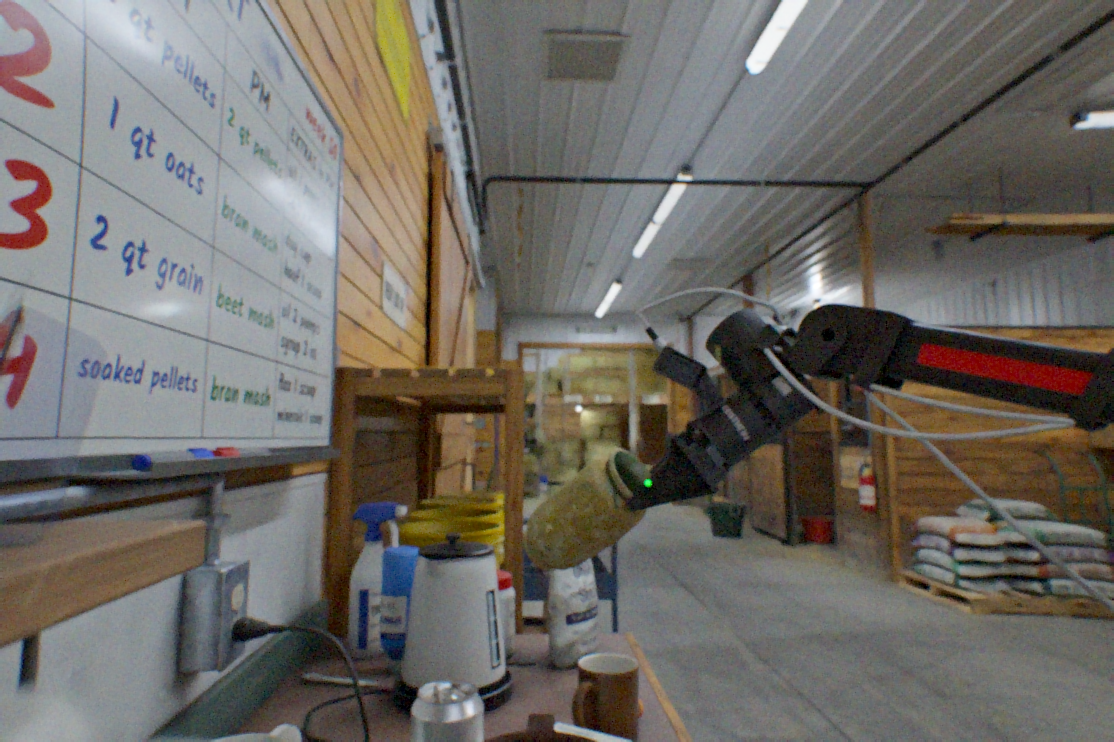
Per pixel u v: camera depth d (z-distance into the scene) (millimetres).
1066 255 8556
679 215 7154
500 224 7438
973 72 4372
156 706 738
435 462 2625
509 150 5485
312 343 1232
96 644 635
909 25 3866
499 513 1820
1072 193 6563
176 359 750
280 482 1093
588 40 3962
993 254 8668
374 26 1779
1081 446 6168
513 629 1211
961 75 4385
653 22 3831
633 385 16862
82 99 595
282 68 1072
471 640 978
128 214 657
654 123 5062
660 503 605
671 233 7725
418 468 2566
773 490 8431
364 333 1684
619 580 6064
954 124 4732
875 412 6161
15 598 224
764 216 7202
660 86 4530
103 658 646
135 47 673
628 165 5837
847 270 9548
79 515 625
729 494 10487
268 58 1013
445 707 599
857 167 5898
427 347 2780
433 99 2936
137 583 287
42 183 546
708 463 577
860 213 6418
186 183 769
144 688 714
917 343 553
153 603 724
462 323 3491
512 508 1397
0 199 508
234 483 933
